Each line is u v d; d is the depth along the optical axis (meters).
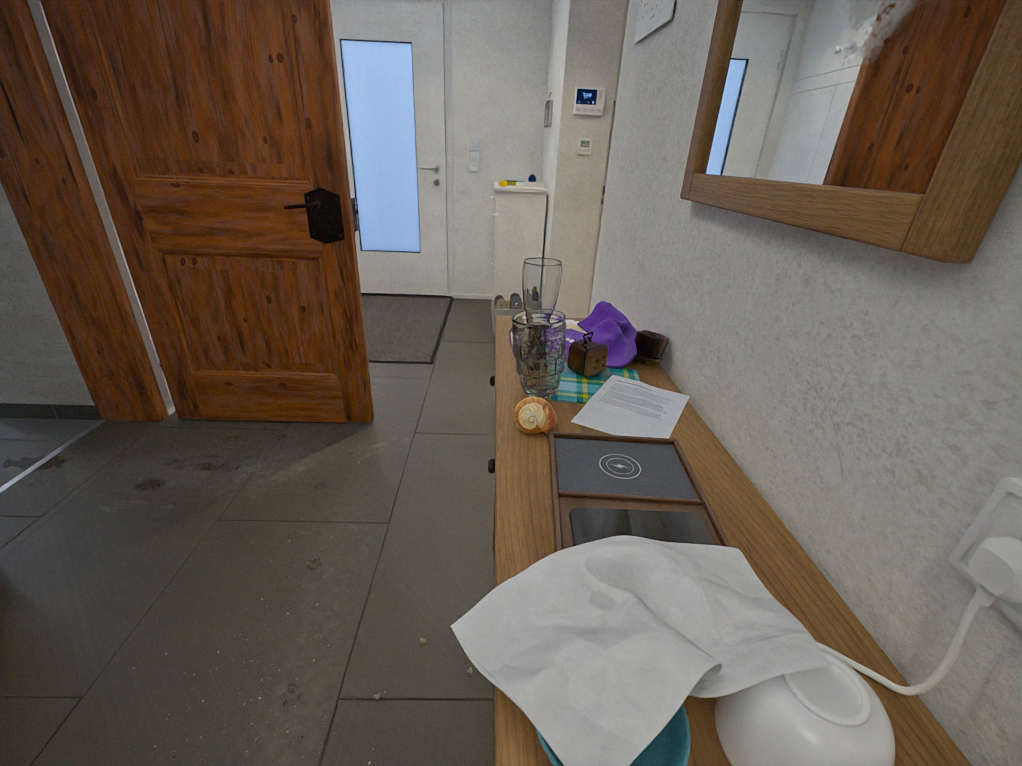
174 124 1.648
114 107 1.621
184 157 1.696
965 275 0.368
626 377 0.907
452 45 3.370
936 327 0.391
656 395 0.849
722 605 0.411
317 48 1.549
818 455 0.526
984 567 0.317
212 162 1.706
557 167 2.850
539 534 0.527
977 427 0.356
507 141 3.659
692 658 0.335
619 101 1.419
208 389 2.127
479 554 1.541
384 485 1.839
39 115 1.616
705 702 0.370
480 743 1.049
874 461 0.450
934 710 0.384
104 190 1.738
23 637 1.229
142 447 2.003
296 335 2.019
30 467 1.851
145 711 1.080
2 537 1.529
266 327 2.000
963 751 0.360
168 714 1.077
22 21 1.503
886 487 0.435
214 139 1.672
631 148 1.281
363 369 2.092
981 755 0.347
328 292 1.942
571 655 0.355
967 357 0.365
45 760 0.988
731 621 0.399
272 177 1.739
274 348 2.045
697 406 0.834
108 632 1.250
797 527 0.558
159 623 1.278
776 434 0.604
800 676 0.318
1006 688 0.332
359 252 4.054
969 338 0.364
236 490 1.780
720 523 0.555
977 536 0.348
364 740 1.045
